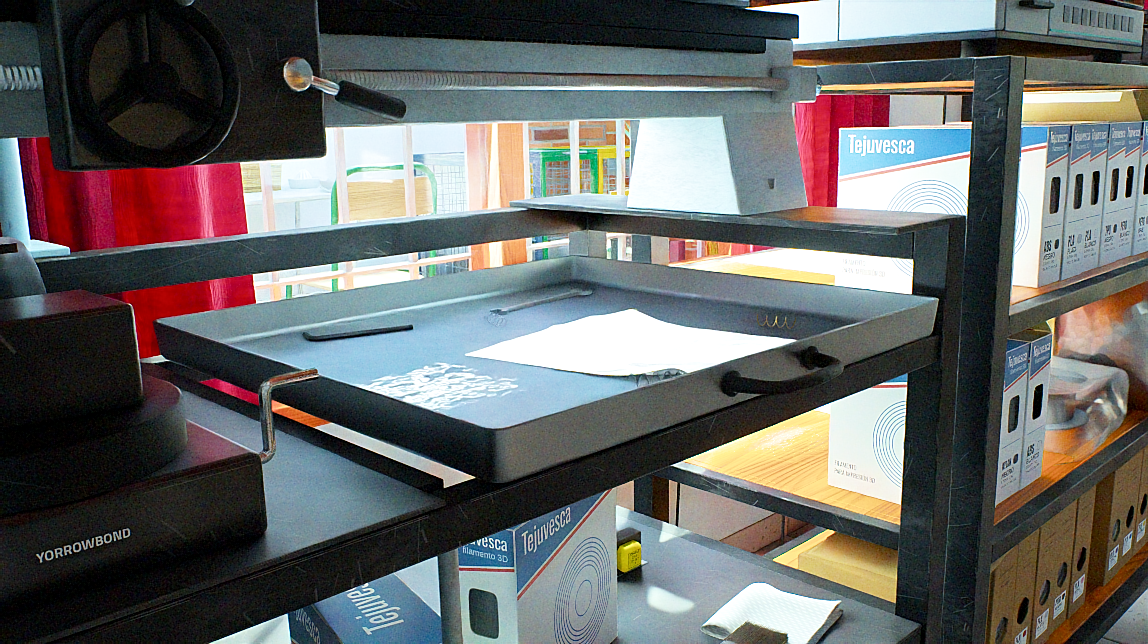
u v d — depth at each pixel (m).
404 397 0.824
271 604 0.537
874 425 1.325
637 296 1.261
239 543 0.555
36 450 0.474
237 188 1.207
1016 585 1.389
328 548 0.559
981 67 1.066
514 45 0.865
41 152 1.080
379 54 0.773
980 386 1.124
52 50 0.557
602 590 1.069
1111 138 1.417
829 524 1.302
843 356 0.894
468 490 0.642
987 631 1.343
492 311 1.166
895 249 1.076
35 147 0.982
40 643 0.454
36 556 0.477
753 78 1.069
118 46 0.575
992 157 1.073
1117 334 1.672
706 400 0.760
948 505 1.119
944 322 1.050
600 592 1.065
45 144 1.080
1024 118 1.632
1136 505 1.757
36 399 0.510
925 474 1.093
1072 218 1.343
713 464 1.486
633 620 1.152
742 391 0.767
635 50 0.971
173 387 0.585
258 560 0.532
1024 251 1.299
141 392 0.548
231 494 0.545
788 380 0.762
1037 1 1.090
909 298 1.034
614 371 0.890
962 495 1.161
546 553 0.951
